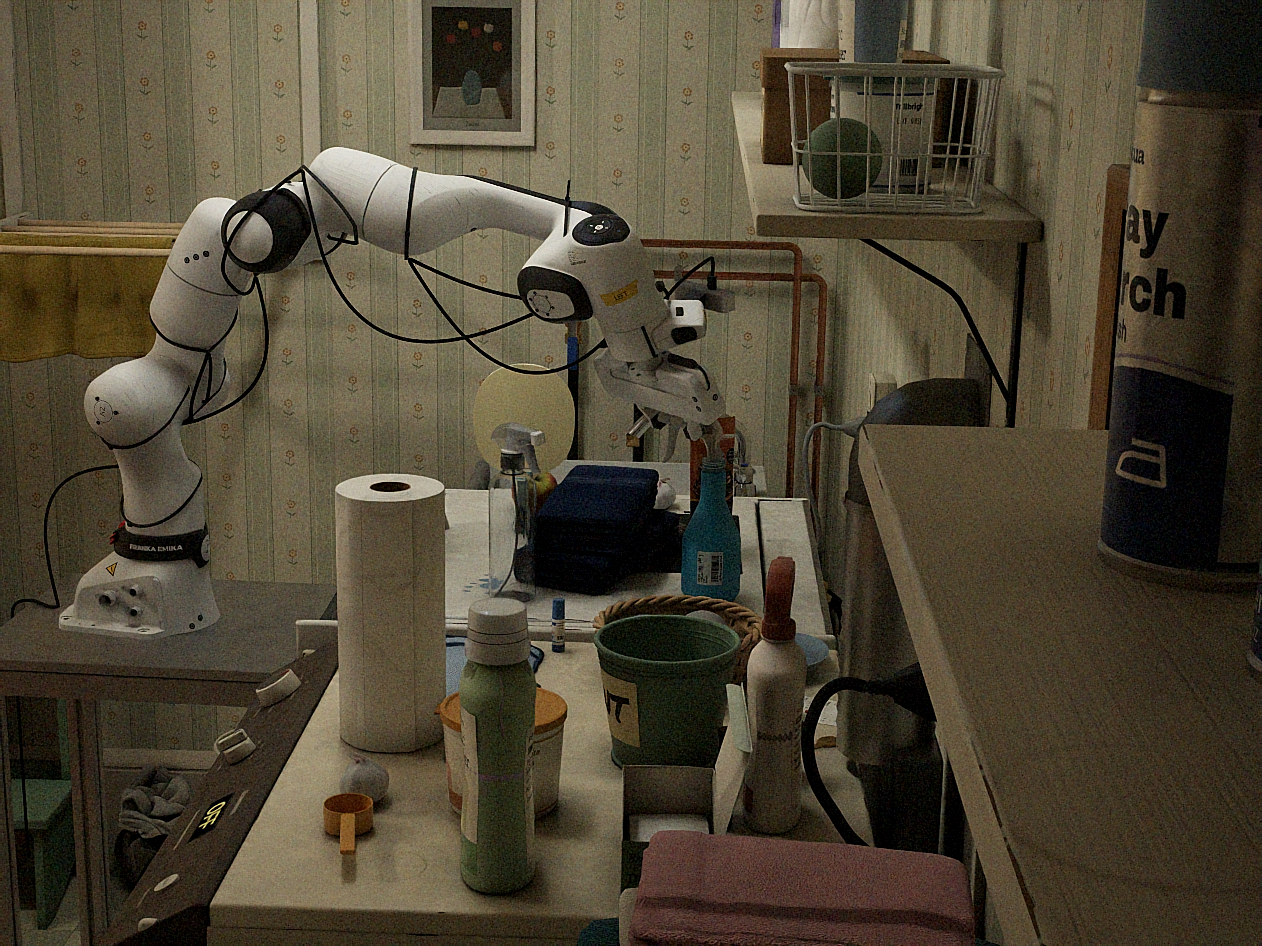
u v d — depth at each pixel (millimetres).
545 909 1725
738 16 3619
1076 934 353
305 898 1738
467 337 2494
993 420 1851
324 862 1809
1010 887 379
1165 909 363
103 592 2724
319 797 1951
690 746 2006
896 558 608
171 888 1802
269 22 3653
